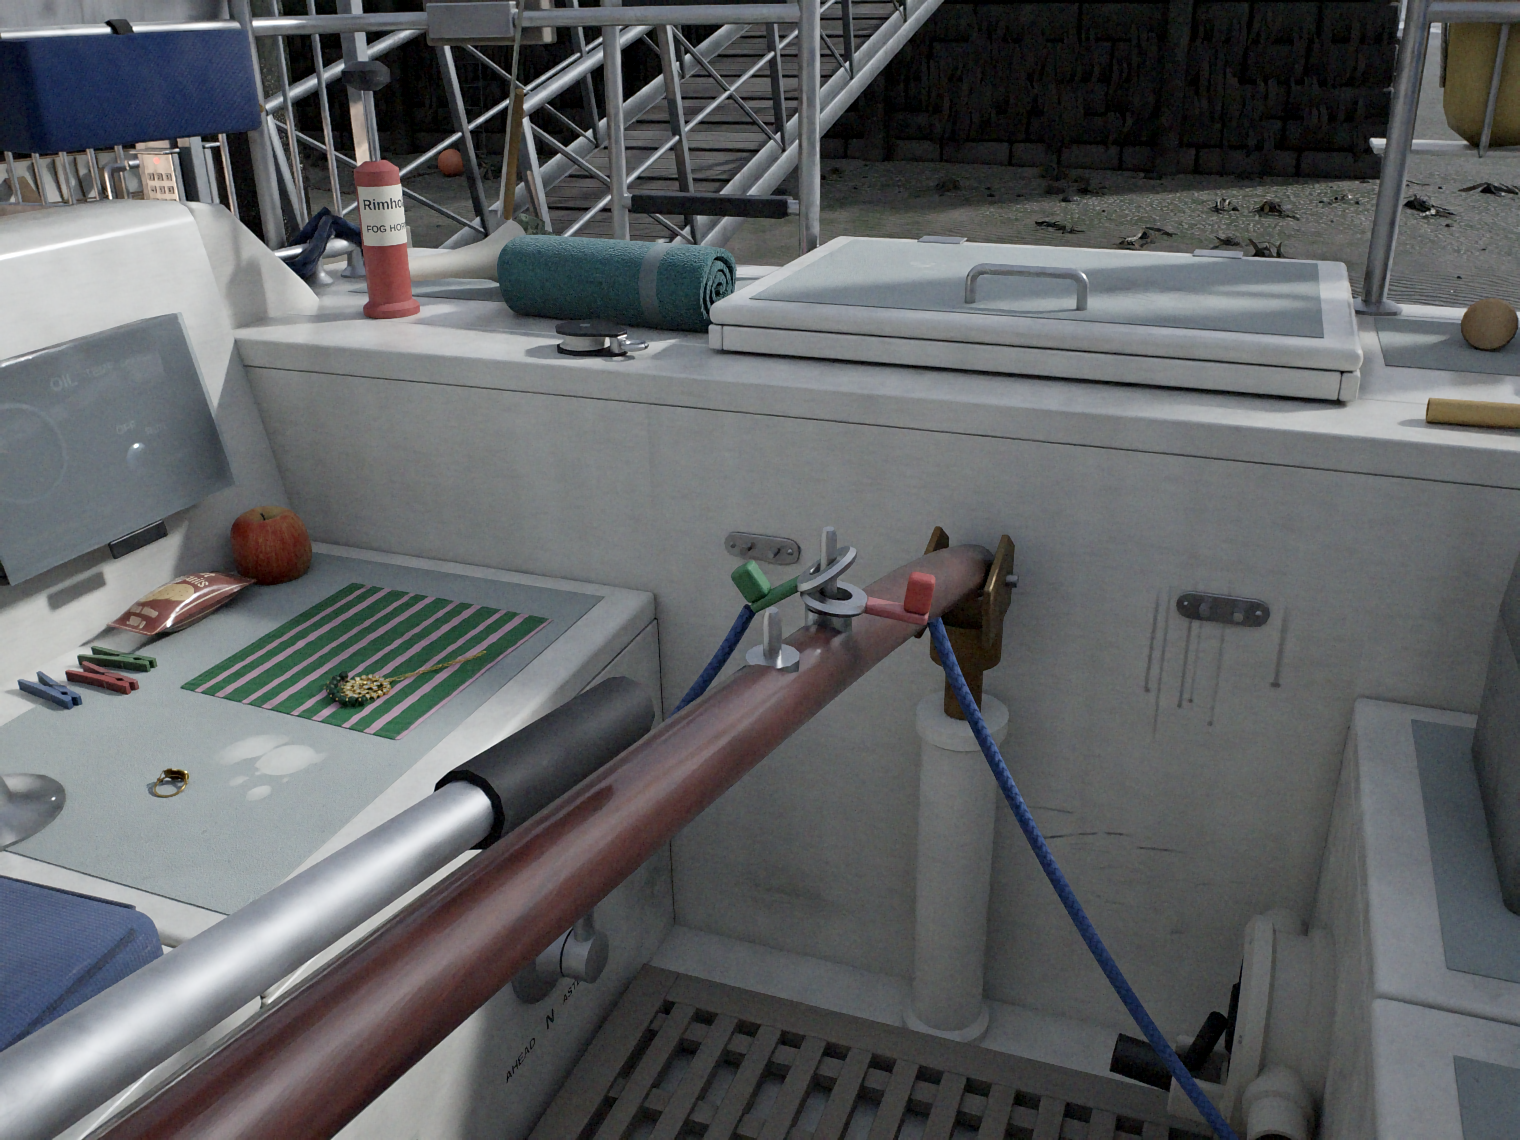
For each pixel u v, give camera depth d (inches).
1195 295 46.68
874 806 49.12
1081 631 43.32
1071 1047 48.30
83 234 45.87
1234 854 44.46
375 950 13.24
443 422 49.41
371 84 50.67
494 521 50.36
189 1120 10.57
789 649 24.34
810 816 50.39
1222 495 39.87
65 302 45.11
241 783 37.09
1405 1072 26.39
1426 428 38.27
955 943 46.46
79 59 46.61
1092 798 45.62
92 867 33.50
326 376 50.59
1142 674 43.12
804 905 52.25
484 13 60.78
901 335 44.75
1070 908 26.99
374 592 48.96
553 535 49.60
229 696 41.74
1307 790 42.59
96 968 27.40
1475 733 36.89
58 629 44.66
